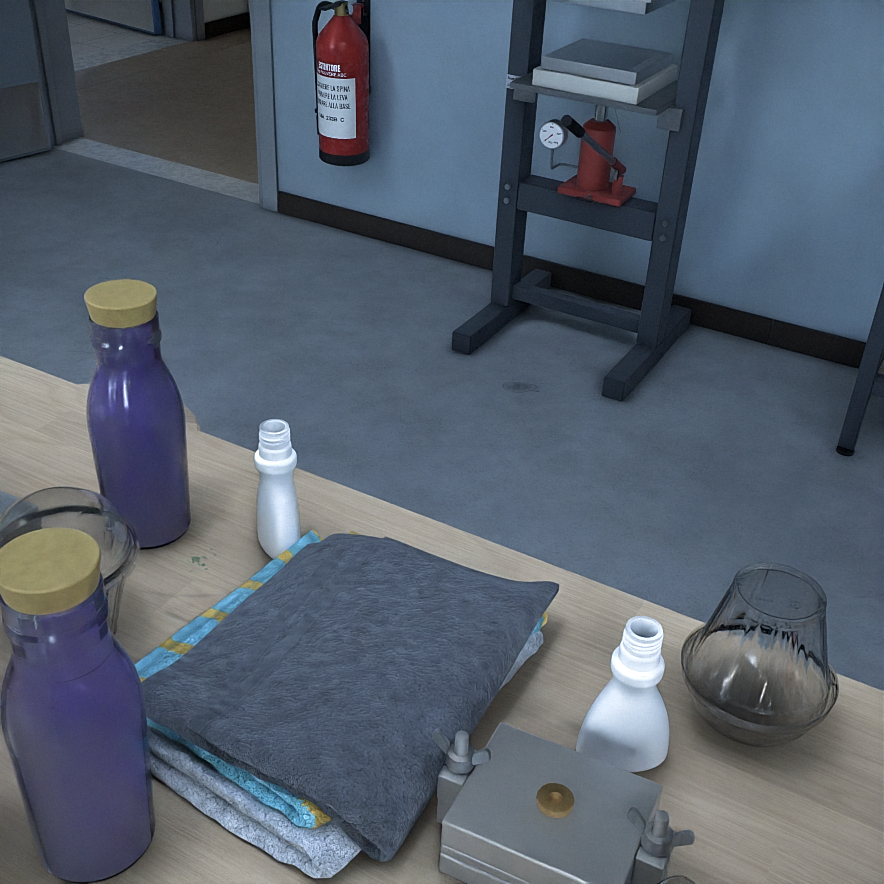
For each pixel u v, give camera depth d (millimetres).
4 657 768
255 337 3118
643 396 2939
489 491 2532
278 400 2831
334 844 630
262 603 772
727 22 2893
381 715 676
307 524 913
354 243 3728
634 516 2476
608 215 2934
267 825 638
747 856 659
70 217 3795
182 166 4288
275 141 3795
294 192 3863
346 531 907
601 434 2766
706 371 3074
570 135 3252
